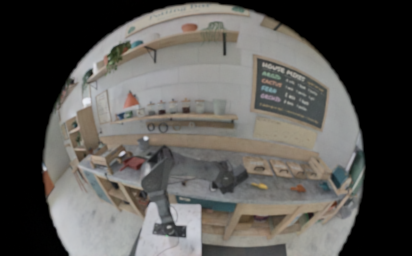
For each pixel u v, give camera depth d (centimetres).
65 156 221.4
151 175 28.5
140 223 141.4
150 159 33.2
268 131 109.0
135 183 86.0
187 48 72.5
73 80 65.7
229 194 78.9
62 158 204.2
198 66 84.3
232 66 79.5
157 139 136.6
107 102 112.0
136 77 93.6
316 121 83.9
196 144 132.4
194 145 133.5
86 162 111.8
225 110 107.3
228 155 121.5
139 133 138.1
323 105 68.9
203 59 79.2
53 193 121.8
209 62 80.5
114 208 154.6
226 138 122.0
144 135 136.0
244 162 107.7
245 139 118.6
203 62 81.2
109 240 105.7
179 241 49.4
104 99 109.9
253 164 105.1
